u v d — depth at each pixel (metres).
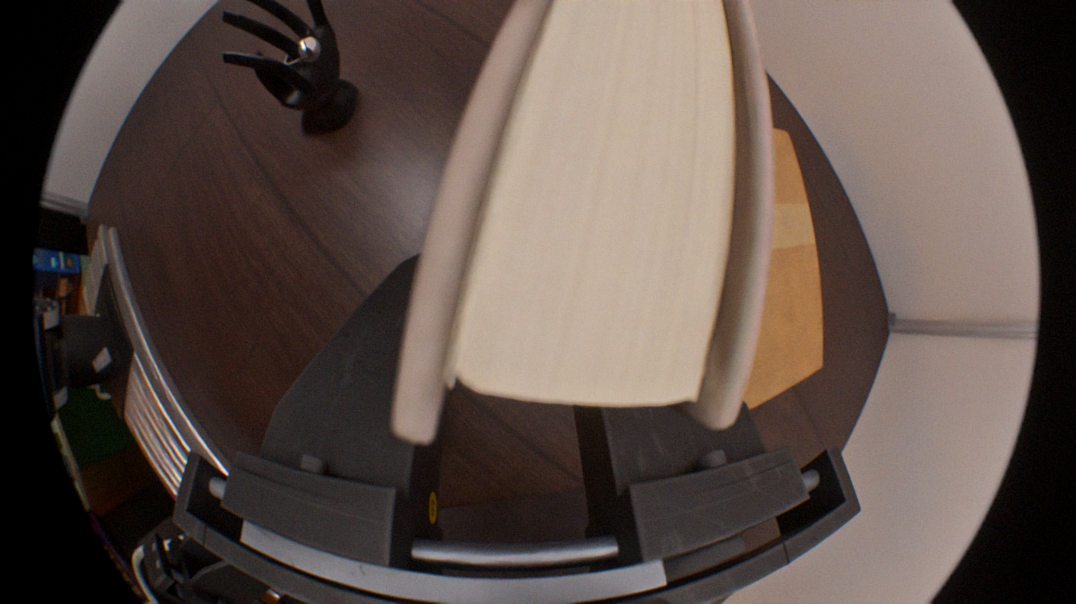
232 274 0.197
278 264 0.207
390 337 0.071
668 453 0.052
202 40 0.168
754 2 0.228
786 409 0.291
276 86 0.142
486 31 0.240
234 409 0.192
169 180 0.174
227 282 0.196
